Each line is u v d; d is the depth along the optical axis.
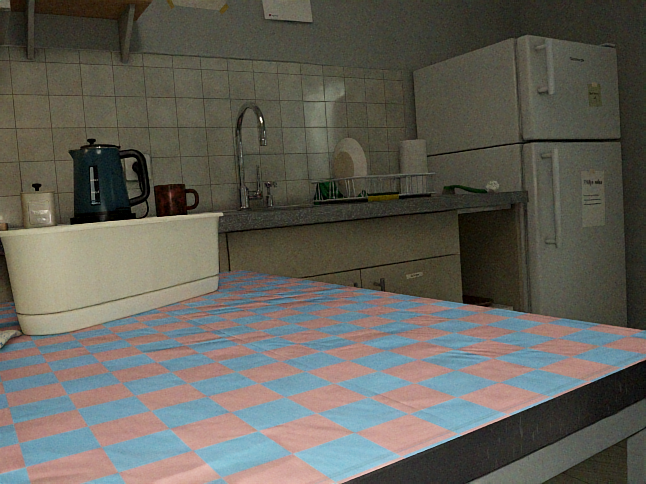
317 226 1.582
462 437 0.334
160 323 0.735
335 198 2.106
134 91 1.872
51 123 1.743
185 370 0.512
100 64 1.813
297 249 1.551
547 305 2.034
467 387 0.414
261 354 0.549
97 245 0.743
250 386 0.454
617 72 2.238
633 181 2.459
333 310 0.739
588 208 2.148
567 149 2.074
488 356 0.486
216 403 0.420
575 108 2.095
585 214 2.138
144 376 0.502
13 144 1.689
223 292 0.962
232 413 0.397
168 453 0.338
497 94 2.084
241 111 1.939
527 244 2.055
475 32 2.696
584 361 0.451
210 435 0.361
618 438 0.442
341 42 2.302
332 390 0.430
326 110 2.262
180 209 1.453
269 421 0.378
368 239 1.674
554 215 1.975
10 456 0.346
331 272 1.610
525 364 0.456
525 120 1.993
